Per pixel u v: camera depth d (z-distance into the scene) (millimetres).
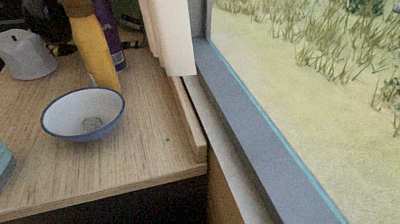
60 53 476
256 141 224
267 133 231
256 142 223
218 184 260
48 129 266
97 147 297
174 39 214
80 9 274
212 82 298
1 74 424
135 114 344
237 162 226
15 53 368
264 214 188
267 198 185
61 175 266
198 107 287
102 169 273
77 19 283
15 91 386
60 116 302
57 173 268
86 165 277
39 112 347
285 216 170
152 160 282
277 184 189
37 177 264
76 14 277
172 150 294
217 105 269
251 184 208
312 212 172
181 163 279
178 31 209
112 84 346
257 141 224
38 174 267
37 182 260
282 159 208
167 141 305
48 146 298
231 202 220
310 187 187
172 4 191
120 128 323
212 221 360
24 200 244
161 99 371
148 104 362
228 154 233
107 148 296
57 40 449
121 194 281
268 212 188
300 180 192
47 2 407
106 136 310
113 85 348
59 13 422
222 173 231
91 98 326
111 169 273
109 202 288
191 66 237
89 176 265
